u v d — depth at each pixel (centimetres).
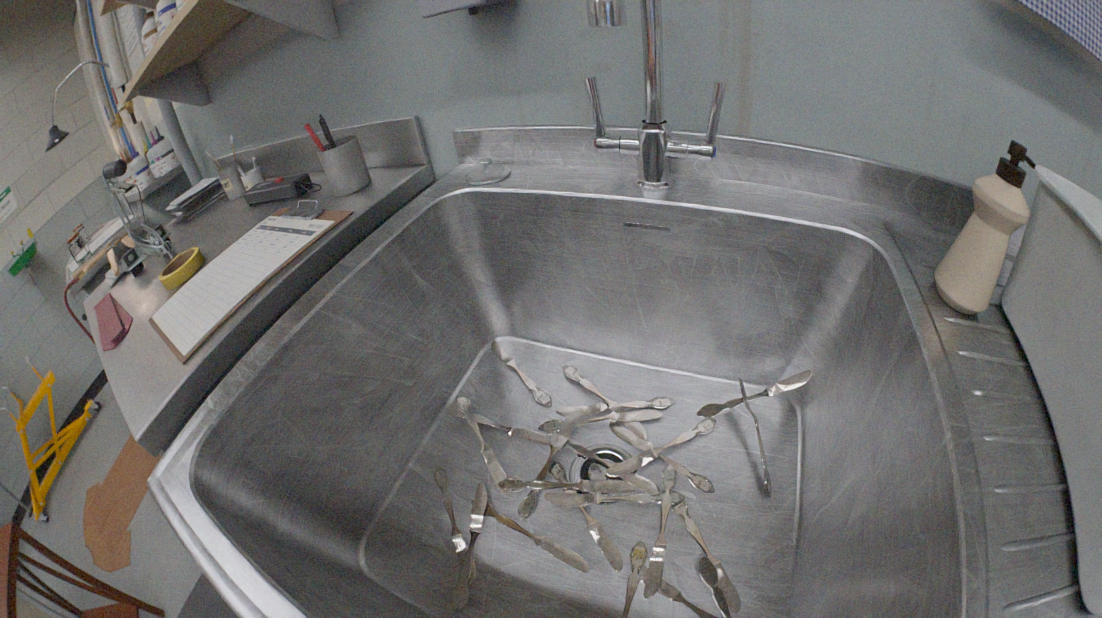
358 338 42.0
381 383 46.2
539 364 64.5
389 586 38.5
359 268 41.0
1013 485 13.0
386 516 46.0
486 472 50.6
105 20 53.1
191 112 79.3
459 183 54.6
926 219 37.2
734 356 54.1
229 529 19.3
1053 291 15.9
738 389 55.9
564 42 44.0
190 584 75.6
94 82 80.8
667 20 37.9
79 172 118.3
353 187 58.4
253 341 39.3
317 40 53.4
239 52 59.4
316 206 54.0
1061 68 13.6
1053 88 16.3
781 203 41.7
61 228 113.1
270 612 14.4
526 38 45.1
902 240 35.3
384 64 53.8
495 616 35.8
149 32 44.7
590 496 45.5
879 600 17.5
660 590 36.2
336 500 39.4
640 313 55.7
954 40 22.9
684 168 48.5
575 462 50.5
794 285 43.6
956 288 25.1
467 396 60.9
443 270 55.5
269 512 29.6
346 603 21.8
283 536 29.3
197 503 19.4
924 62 27.0
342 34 51.5
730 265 45.6
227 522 20.5
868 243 35.1
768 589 33.7
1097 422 8.2
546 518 45.0
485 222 55.5
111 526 82.6
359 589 29.6
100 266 62.1
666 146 42.8
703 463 47.9
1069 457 10.6
